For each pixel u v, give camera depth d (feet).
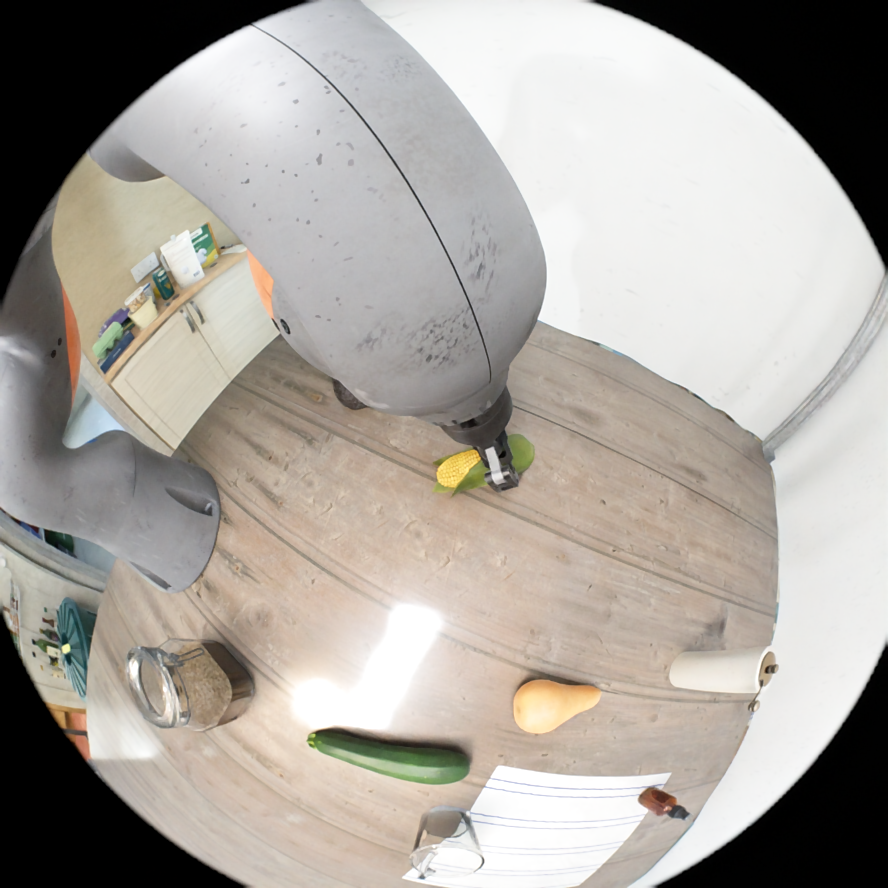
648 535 1.235
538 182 1.189
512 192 0.218
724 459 1.485
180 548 0.930
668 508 1.307
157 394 2.536
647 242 1.182
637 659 0.932
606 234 1.272
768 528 1.207
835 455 0.704
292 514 1.247
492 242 0.231
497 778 0.679
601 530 1.253
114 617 0.755
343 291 0.215
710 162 0.495
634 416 1.615
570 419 1.573
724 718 0.623
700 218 0.838
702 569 1.123
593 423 1.567
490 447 0.927
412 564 1.168
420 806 0.588
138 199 1.105
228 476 1.323
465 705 0.874
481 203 0.198
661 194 0.877
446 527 1.253
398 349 0.282
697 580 1.095
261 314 3.756
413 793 0.630
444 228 0.198
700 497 1.339
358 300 0.225
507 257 0.255
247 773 0.535
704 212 0.789
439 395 0.381
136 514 0.707
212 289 2.683
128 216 1.147
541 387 1.685
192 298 2.455
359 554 1.177
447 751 0.713
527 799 0.600
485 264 0.243
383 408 0.375
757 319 1.029
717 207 0.701
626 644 0.975
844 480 0.572
